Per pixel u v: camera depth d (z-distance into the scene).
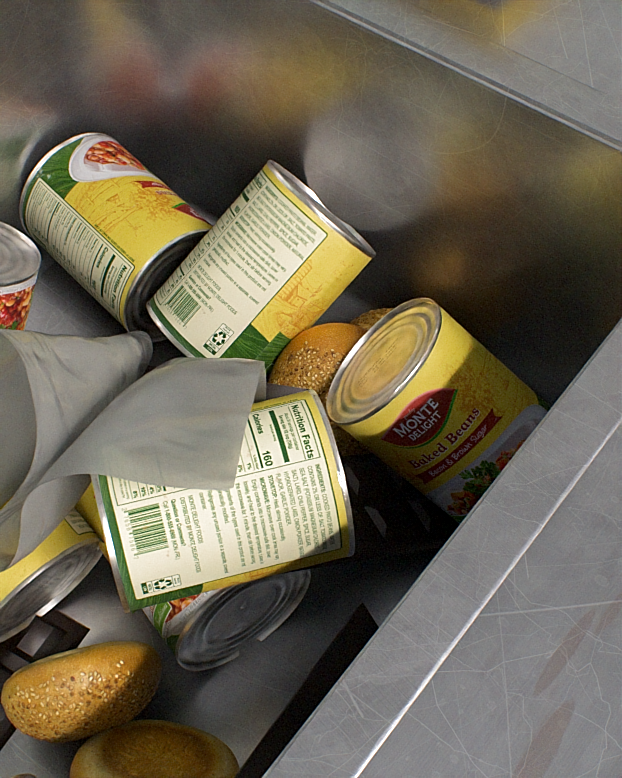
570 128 0.593
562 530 0.477
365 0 0.639
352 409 0.640
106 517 0.543
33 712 0.584
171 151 0.806
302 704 0.594
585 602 0.461
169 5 0.716
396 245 0.729
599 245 0.630
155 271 0.723
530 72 0.608
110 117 0.786
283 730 0.587
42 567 0.605
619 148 0.583
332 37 0.652
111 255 0.722
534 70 0.609
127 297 0.717
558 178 0.618
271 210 0.680
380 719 0.438
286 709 0.587
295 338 0.702
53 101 0.747
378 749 0.433
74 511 0.640
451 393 0.619
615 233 0.617
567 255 0.649
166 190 0.749
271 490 0.551
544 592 0.463
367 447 0.648
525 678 0.446
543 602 0.461
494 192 0.652
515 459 0.492
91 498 0.646
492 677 0.446
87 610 0.677
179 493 0.547
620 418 0.502
